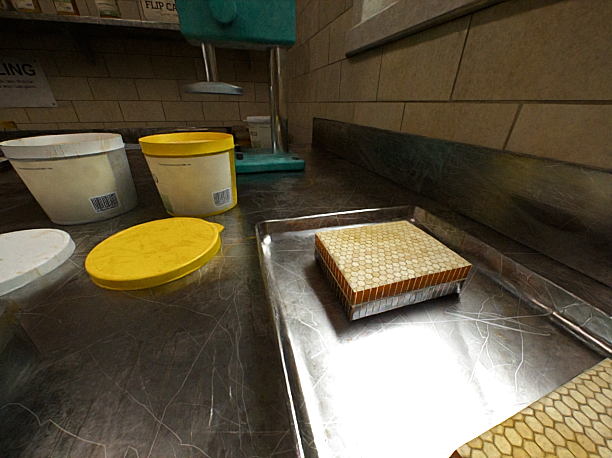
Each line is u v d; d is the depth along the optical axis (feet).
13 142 0.860
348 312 0.501
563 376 0.404
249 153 1.880
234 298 0.581
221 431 0.343
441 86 1.119
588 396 0.288
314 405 0.362
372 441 0.323
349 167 1.813
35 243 0.725
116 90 3.746
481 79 0.938
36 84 3.424
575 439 0.250
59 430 0.338
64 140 1.010
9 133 3.551
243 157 1.738
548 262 0.736
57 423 0.345
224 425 0.350
